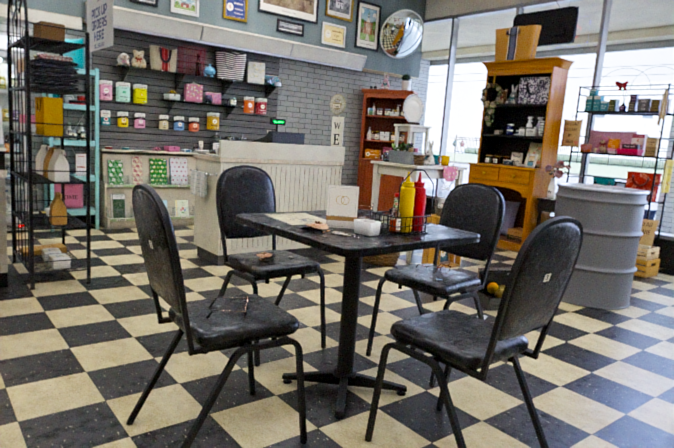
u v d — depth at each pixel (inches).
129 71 227.11
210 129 253.85
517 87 240.48
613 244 151.18
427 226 92.59
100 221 226.26
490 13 280.06
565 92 227.87
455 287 99.02
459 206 112.88
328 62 275.24
